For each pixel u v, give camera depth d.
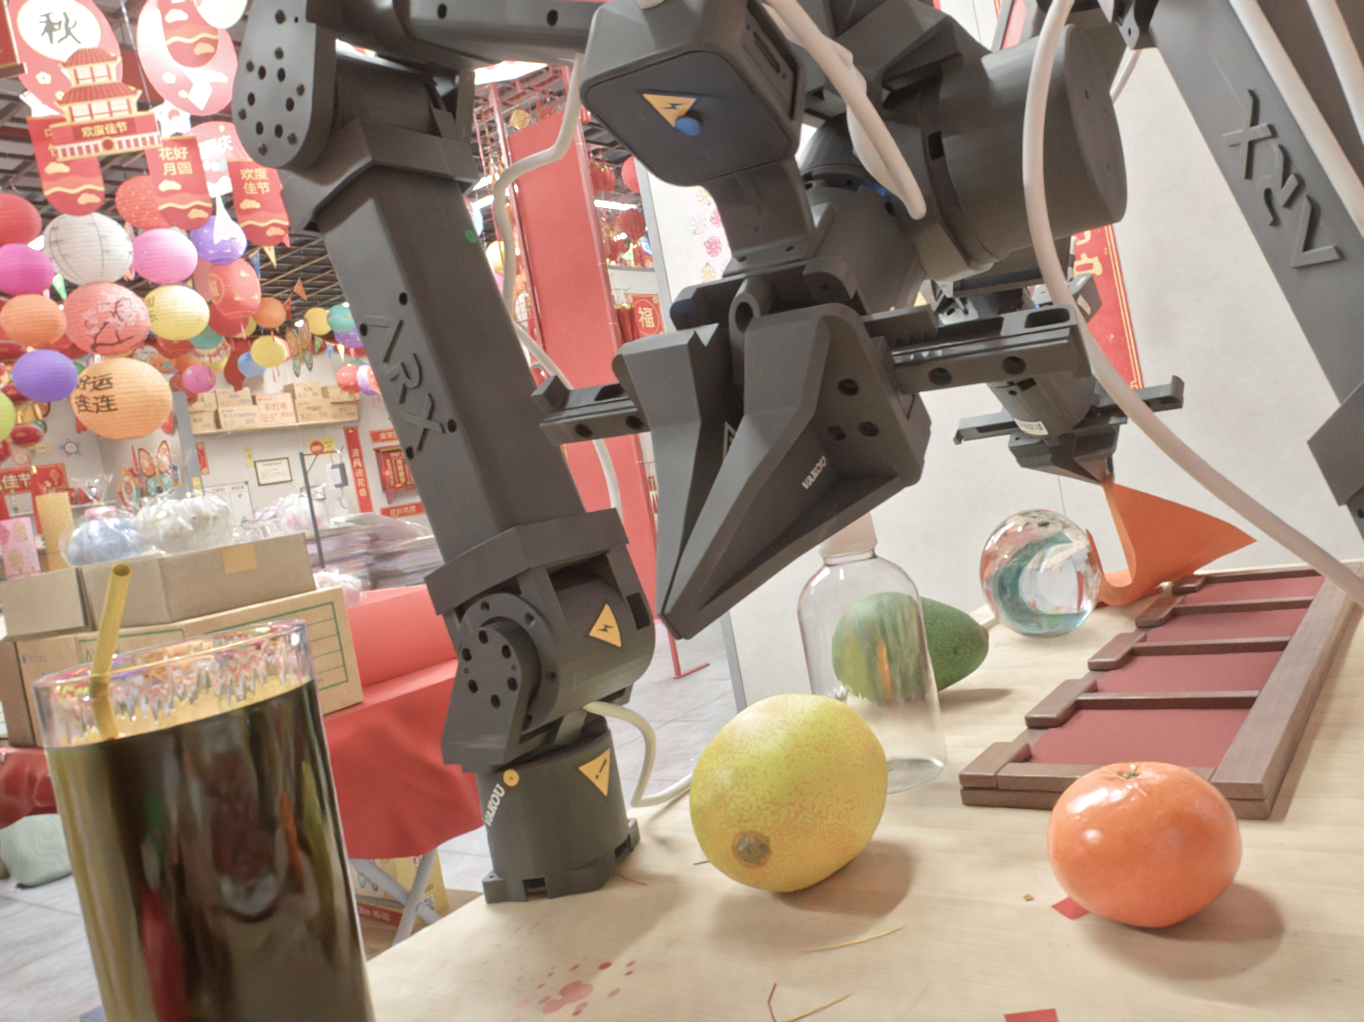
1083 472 0.736
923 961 0.325
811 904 0.379
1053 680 0.622
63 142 3.108
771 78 0.258
